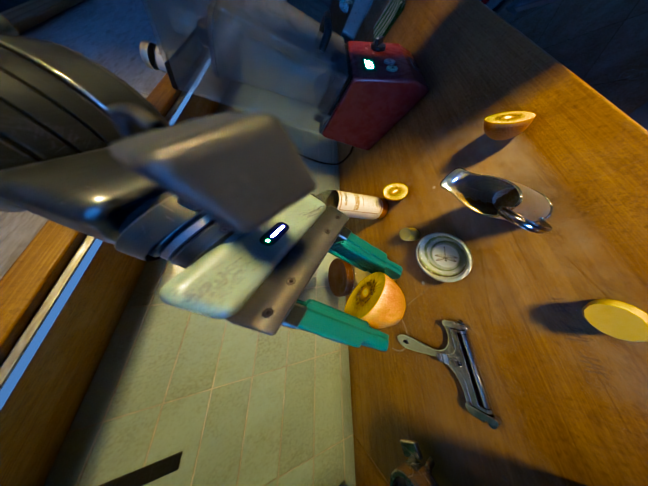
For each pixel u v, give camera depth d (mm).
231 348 383
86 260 222
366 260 146
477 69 310
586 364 165
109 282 285
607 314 147
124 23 622
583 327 170
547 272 197
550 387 181
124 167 70
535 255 207
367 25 802
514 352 208
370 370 402
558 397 176
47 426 228
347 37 1186
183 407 321
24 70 63
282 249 96
